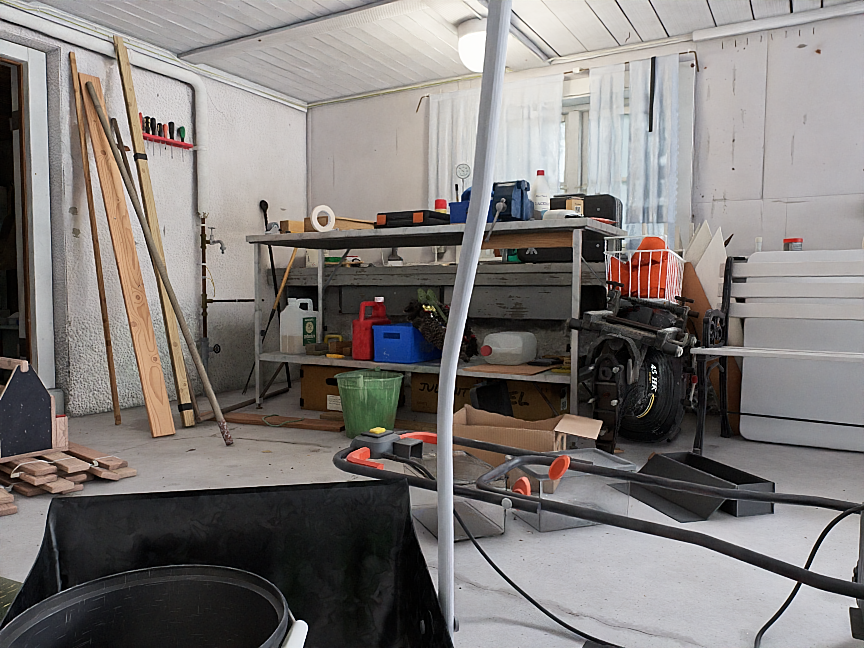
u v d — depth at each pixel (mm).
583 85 3566
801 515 1827
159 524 975
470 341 3054
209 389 2663
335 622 996
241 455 2462
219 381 3972
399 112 4183
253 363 4208
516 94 3698
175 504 990
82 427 2949
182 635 794
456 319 797
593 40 3384
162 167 3574
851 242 3003
